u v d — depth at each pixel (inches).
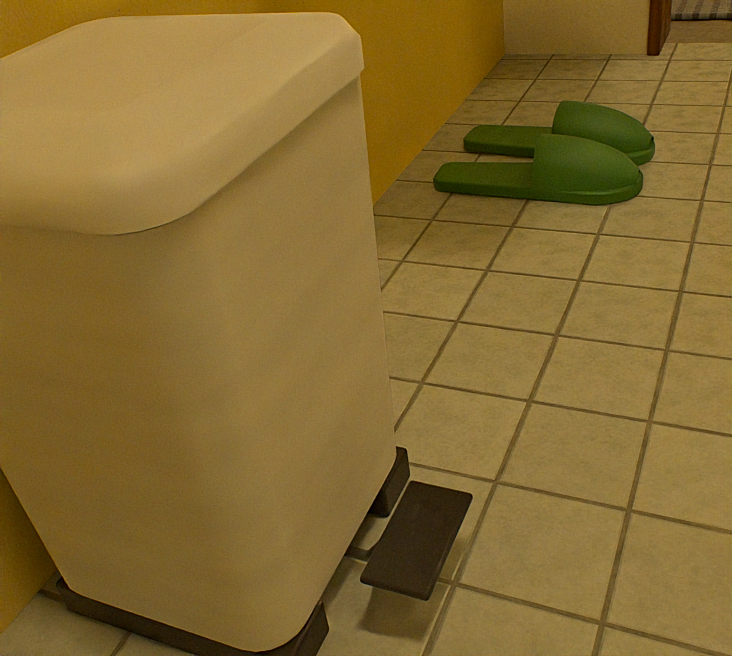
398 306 34.13
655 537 22.90
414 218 40.38
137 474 17.21
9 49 20.81
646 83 51.23
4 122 14.47
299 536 19.28
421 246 38.01
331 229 18.40
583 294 33.13
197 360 14.89
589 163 38.73
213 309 14.67
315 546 20.21
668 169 41.22
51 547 21.05
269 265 16.15
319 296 18.36
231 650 20.62
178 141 13.33
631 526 23.32
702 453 25.26
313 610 20.91
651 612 21.01
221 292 14.75
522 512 24.25
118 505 18.32
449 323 32.66
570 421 27.17
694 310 31.30
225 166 14.09
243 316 15.55
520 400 28.34
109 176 12.80
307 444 18.93
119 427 16.44
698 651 19.98
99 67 16.32
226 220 14.55
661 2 53.23
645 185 40.13
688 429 26.17
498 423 27.53
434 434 27.49
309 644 20.65
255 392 16.40
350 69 17.83
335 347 19.54
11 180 13.49
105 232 13.13
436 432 27.56
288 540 18.78
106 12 23.66
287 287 16.95
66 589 22.61
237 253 15.04
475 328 32.16
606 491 24.50
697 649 20.02
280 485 18.00
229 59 15.93
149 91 14.59
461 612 21.72
